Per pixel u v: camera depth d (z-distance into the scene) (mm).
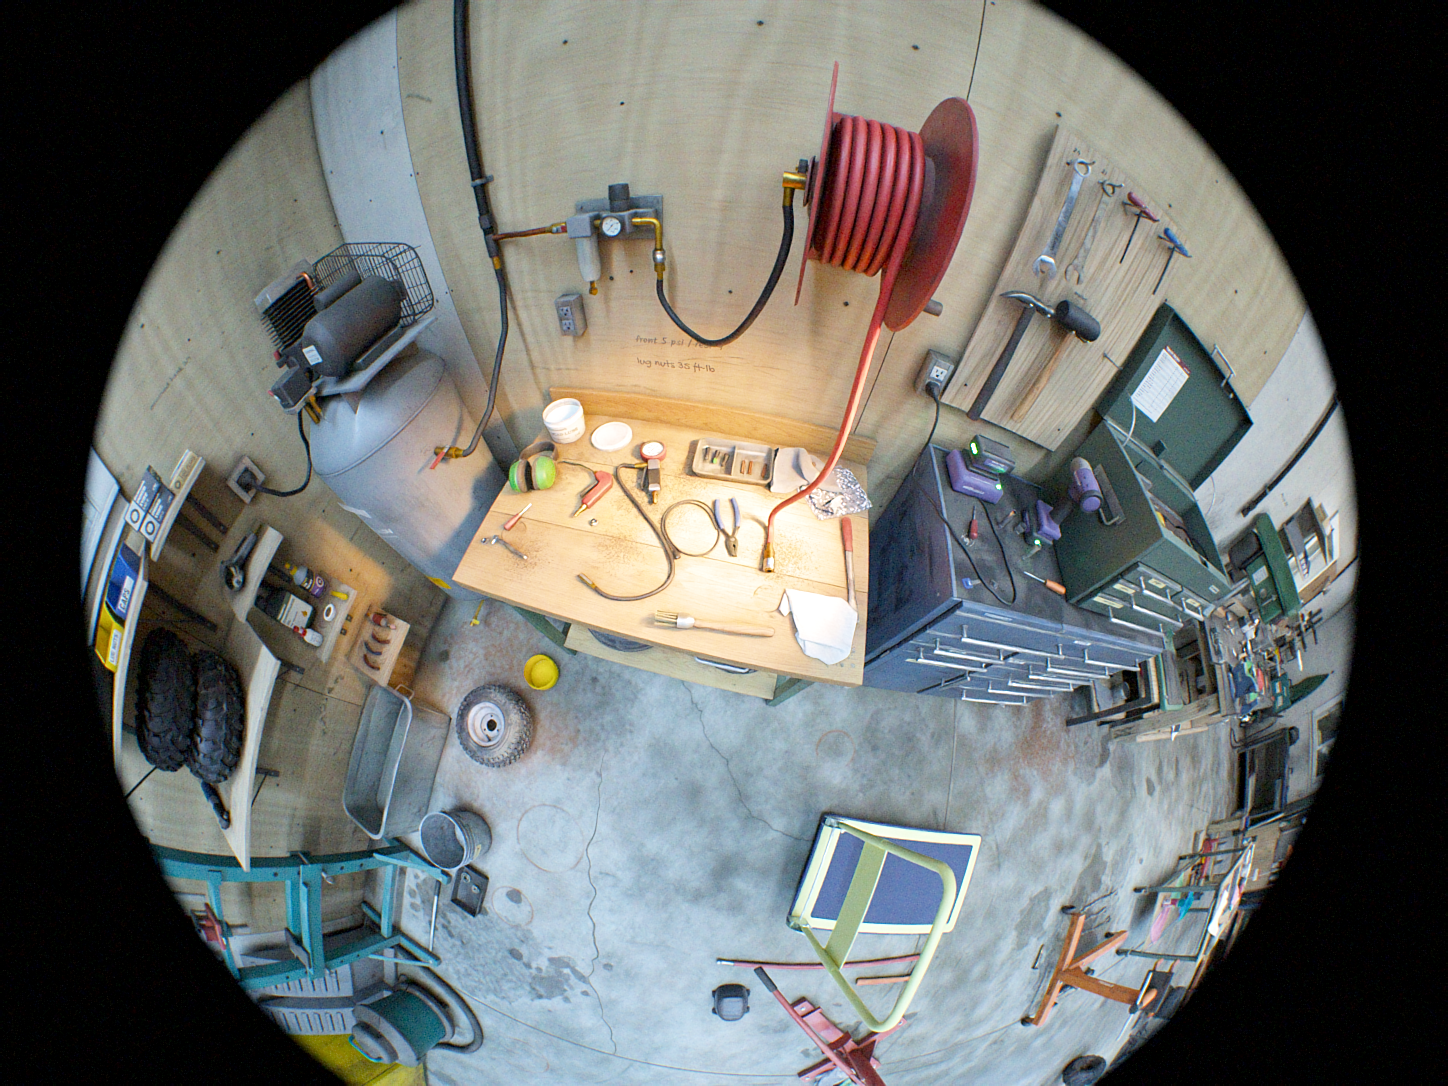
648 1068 501
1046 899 847
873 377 771
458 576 765
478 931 800
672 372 893
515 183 440
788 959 877
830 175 241
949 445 866
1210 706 578
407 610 1281
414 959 588
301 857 370
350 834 772
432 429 732
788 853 1125
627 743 1316
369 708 983
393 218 436
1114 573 499
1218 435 334
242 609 368
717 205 498
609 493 902
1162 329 280
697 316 737
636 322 773
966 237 415
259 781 397
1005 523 715
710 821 1184
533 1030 544
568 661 1460
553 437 968
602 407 1020
